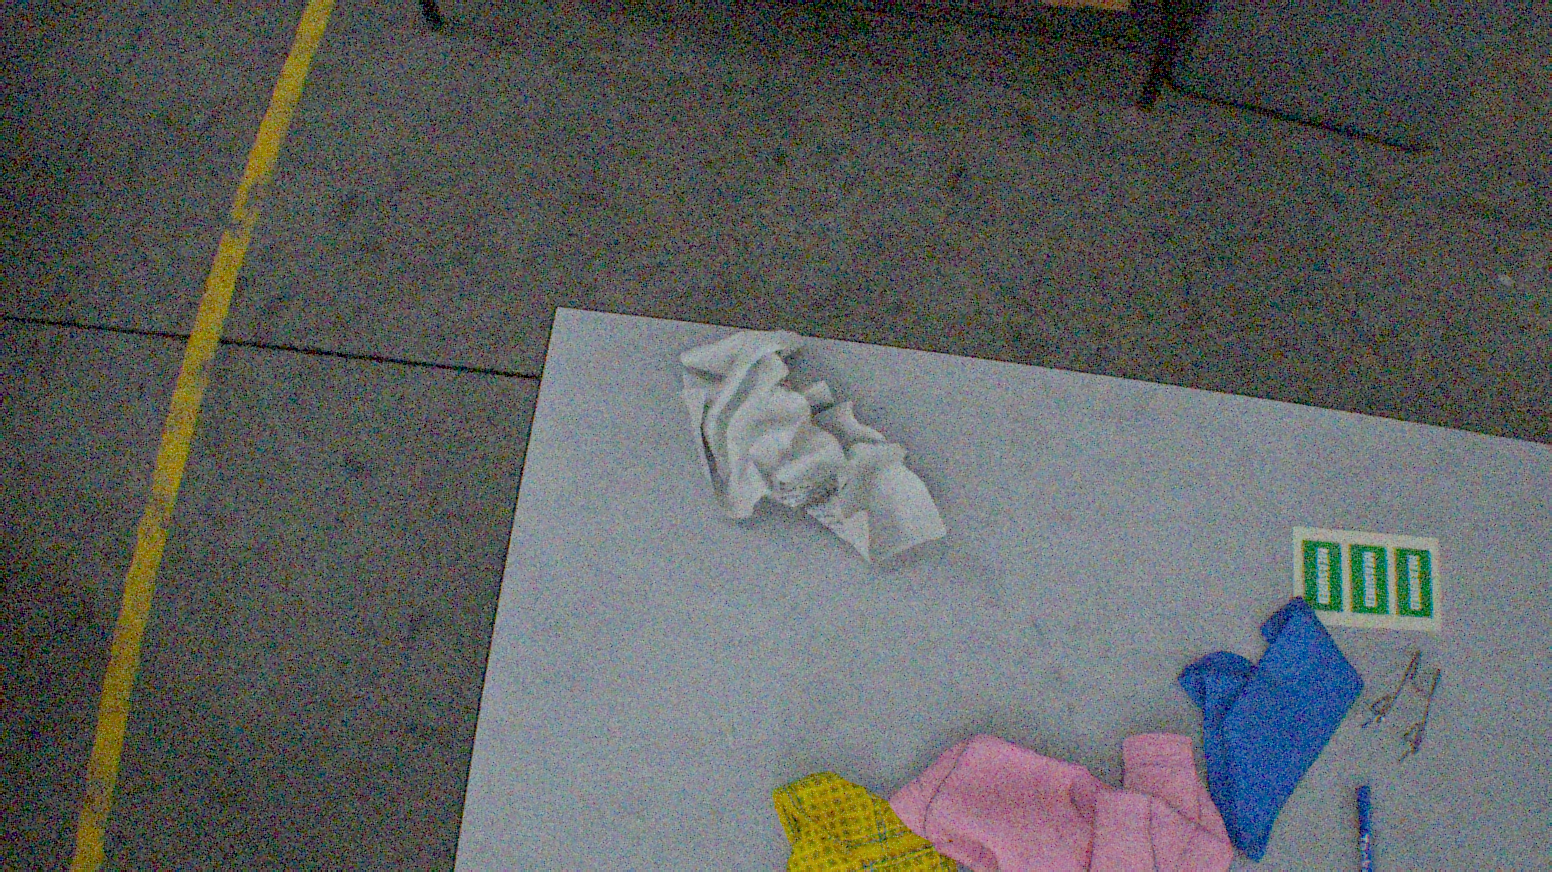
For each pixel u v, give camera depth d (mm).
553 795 809
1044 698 835
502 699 829
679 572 860
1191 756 808
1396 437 902
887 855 794
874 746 824
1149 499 883
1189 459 893
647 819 805
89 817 1604
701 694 833
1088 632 851
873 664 842
